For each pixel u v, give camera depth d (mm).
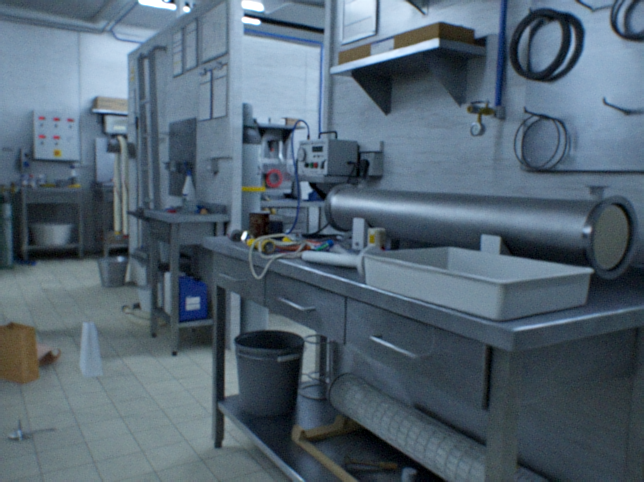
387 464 1760
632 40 1313
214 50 3573
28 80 6923
